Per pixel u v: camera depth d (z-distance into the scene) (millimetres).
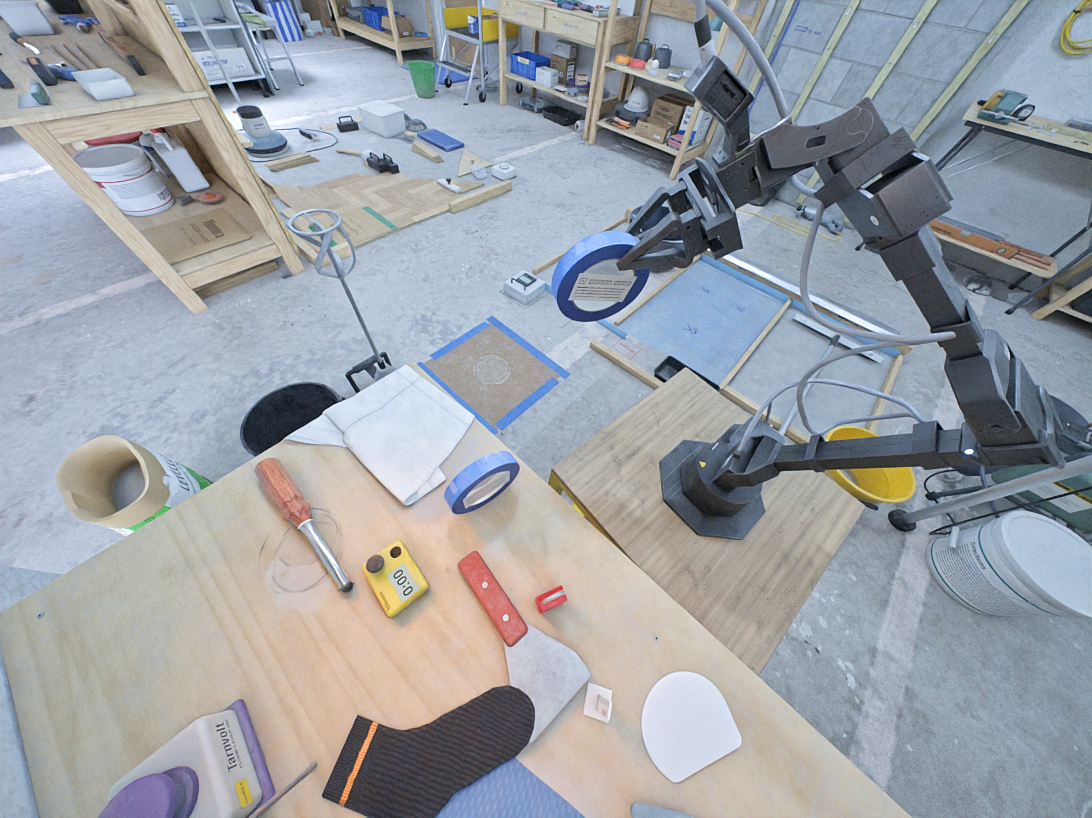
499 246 2391
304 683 426
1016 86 2133
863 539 1400
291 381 1630
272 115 3379
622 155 3455
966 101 2279
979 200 2471
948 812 971
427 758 394
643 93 3250
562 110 3947
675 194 375
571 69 3677
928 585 1317
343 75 4225
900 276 319
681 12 2920
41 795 361
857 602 1264
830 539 671
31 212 2220
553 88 3624
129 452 1096
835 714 1076
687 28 2995
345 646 450
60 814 355
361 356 1747
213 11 3269
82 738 386
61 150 1243
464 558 503
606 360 1856
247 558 499
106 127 1283
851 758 1021
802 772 414
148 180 1854
